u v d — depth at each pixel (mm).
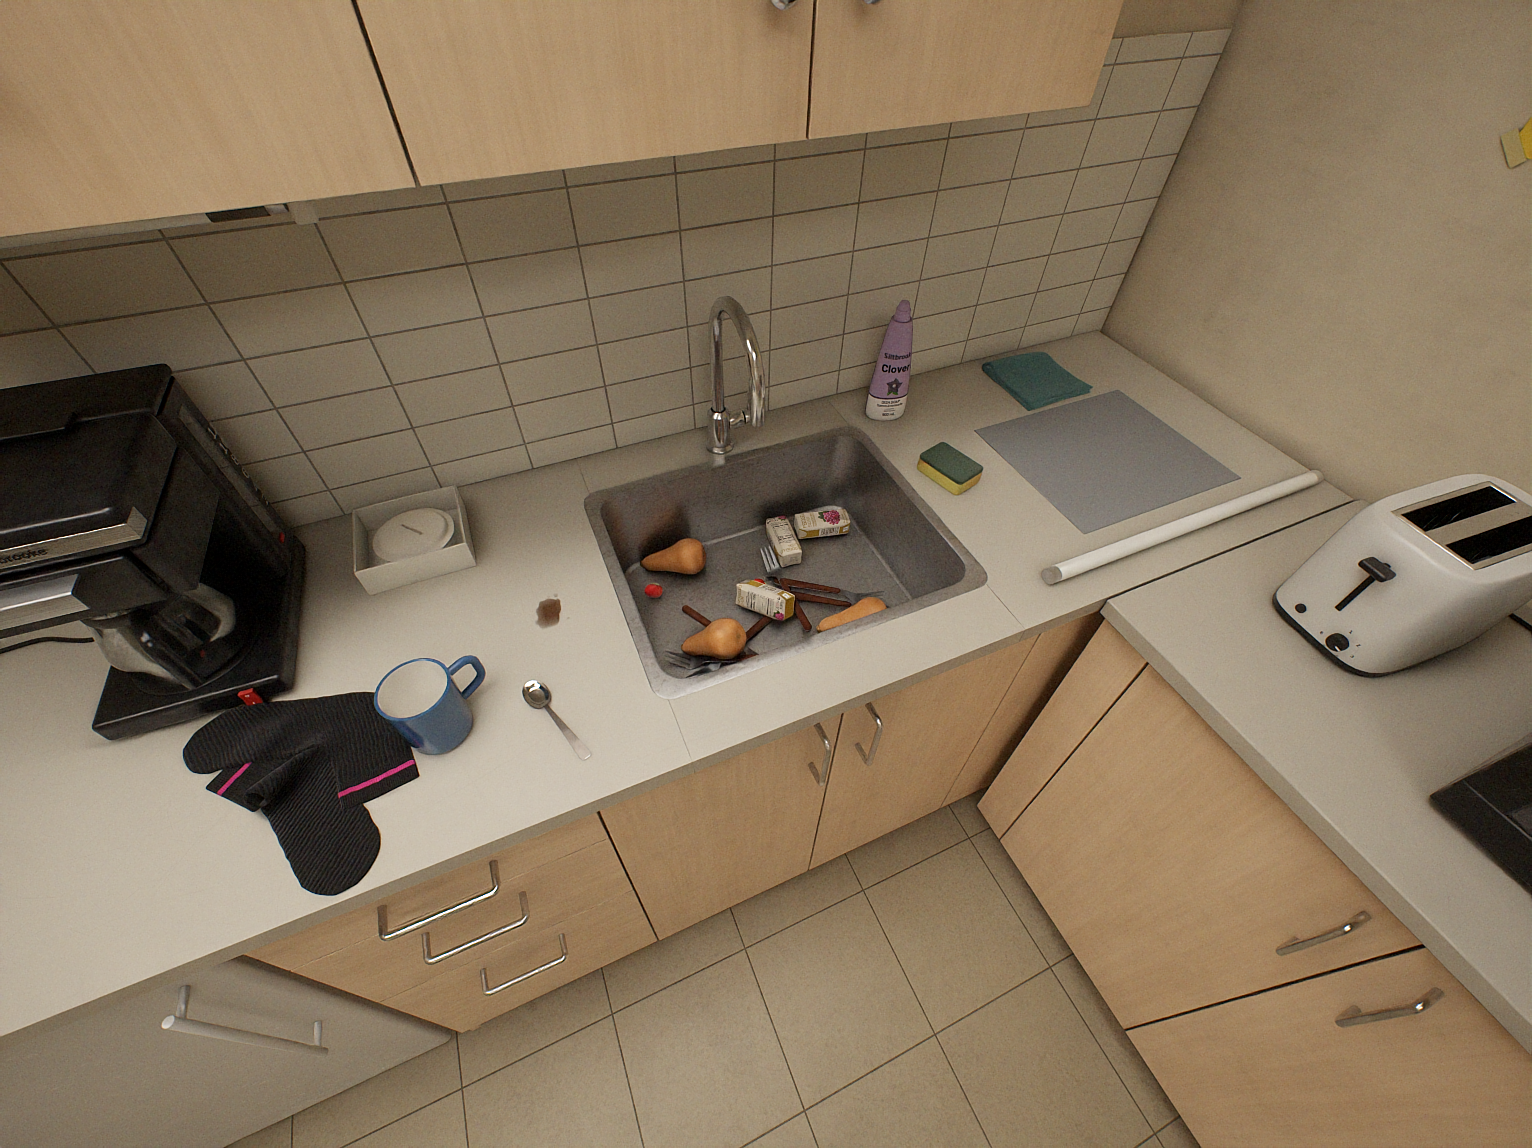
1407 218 959
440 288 871
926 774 1315
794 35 569
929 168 1037
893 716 1013
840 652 885
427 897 798
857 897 1527
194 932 649
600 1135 1241
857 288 1140
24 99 419
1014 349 1415
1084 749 1141
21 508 589
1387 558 793
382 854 702
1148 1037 1215
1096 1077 1312
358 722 799
